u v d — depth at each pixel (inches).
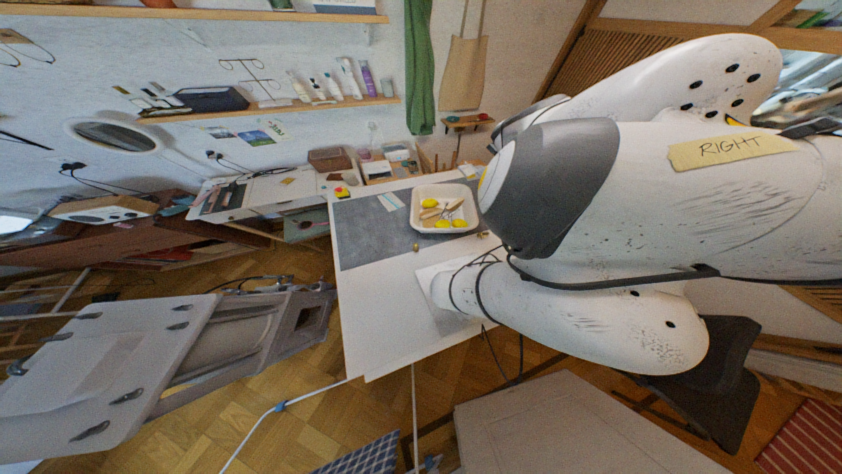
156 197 38.94
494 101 49.14
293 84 30.19
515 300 5.14
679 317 3.14
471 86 41.16
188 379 22.50
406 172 46.87
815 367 27.83
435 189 34.52
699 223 2.50
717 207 2.36
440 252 29.39
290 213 65.98
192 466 32.00
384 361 20.19
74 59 22.92
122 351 18.38
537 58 41.91
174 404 18.97
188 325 20.86
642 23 30.88
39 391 15.66
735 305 34.71
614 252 3.24
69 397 15.56
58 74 23.56
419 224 32.42
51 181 34.00
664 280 3.05
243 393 38.10
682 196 2.42
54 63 22.73
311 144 43.76
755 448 35.40
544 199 2.94
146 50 24.01
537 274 4.60
